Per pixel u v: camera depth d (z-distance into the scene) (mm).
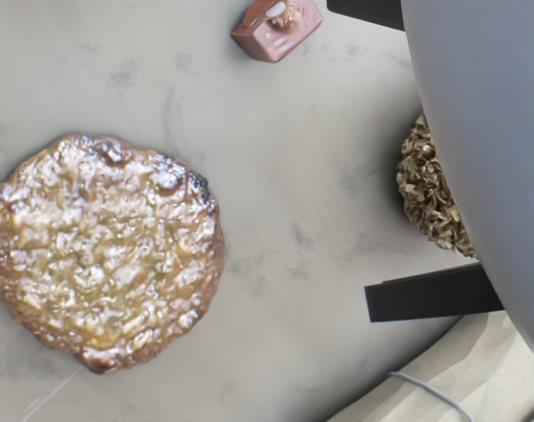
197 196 179
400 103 272
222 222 197
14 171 131
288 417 229
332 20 231
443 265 317
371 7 67
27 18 133
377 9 68
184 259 174
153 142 172
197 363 190
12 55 130
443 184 233
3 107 129
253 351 212
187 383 186
